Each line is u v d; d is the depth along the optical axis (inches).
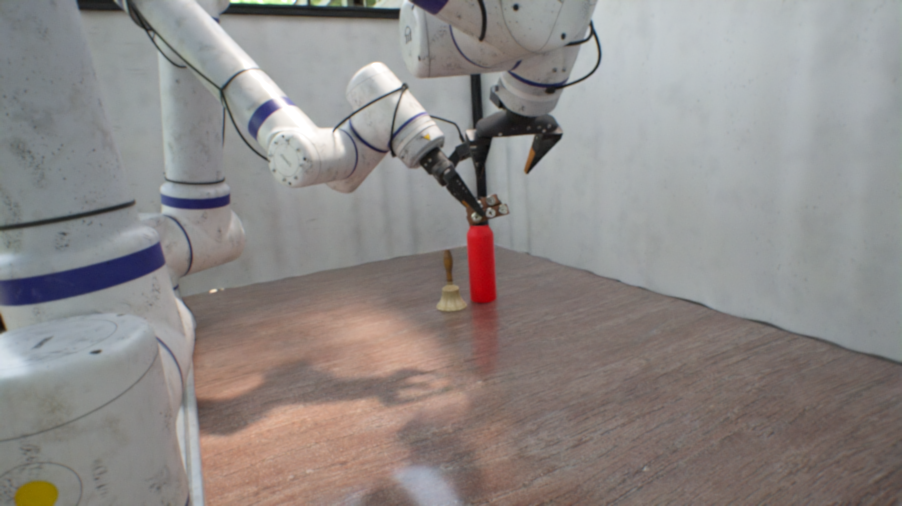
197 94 47.26
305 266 73.25
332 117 71.53
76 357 15.38
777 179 43.09
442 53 24.86
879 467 26.96
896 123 35.31
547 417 33.66
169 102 47.17
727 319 47.28
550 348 43.86
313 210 72.73
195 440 31.68
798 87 40.35
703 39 46.76
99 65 59.03
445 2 19.65
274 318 56.11
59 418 14.75
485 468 29.08
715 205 48.29
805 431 30.35
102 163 21.08
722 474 27.27
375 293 62.37
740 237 46.25
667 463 28.43
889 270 37.26
